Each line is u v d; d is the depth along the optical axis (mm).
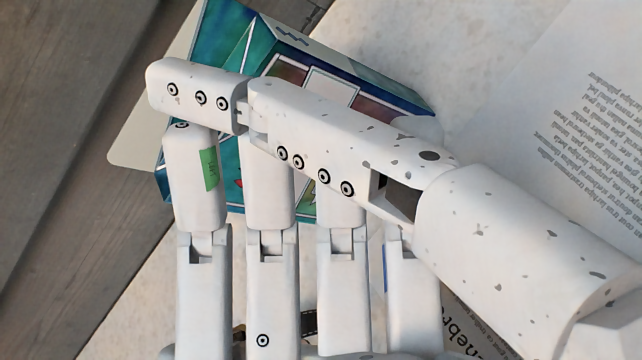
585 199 226
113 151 234
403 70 308
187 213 142
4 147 331
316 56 219
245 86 126
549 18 251
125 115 354
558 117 240
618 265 67
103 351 511
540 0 255
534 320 69
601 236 220
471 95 274
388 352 148
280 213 143
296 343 142
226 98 122
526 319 71
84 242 428
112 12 298
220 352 142
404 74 307
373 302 297
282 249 151
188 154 134
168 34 324
